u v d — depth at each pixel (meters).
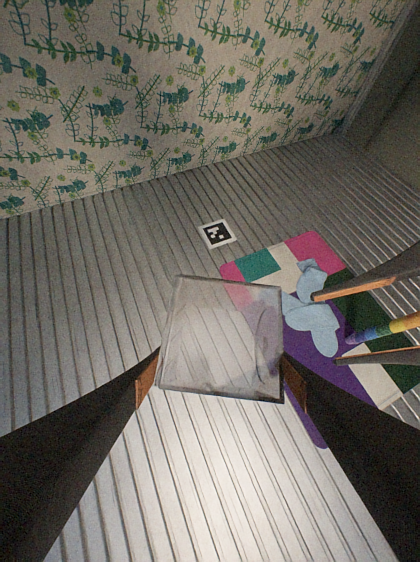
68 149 0.590
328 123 0.917
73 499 0.058
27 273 0.579
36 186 0.632
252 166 0.841
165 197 0.737
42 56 0.433
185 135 0.698
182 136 0.697
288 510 0.383
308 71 0.694
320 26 0.600
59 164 0.611
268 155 0.879
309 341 0.516
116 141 0.626
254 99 0.696
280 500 0.381
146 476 0.390
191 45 0.519
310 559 0.354
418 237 0.696
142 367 0.116
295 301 0.562
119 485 0.383
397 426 0.067
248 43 0.564
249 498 0.380
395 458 0.055
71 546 0.344
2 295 0.547
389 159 1.236
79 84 0.492
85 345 0.496
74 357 0.489
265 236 0.669
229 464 0.411
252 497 0.381
